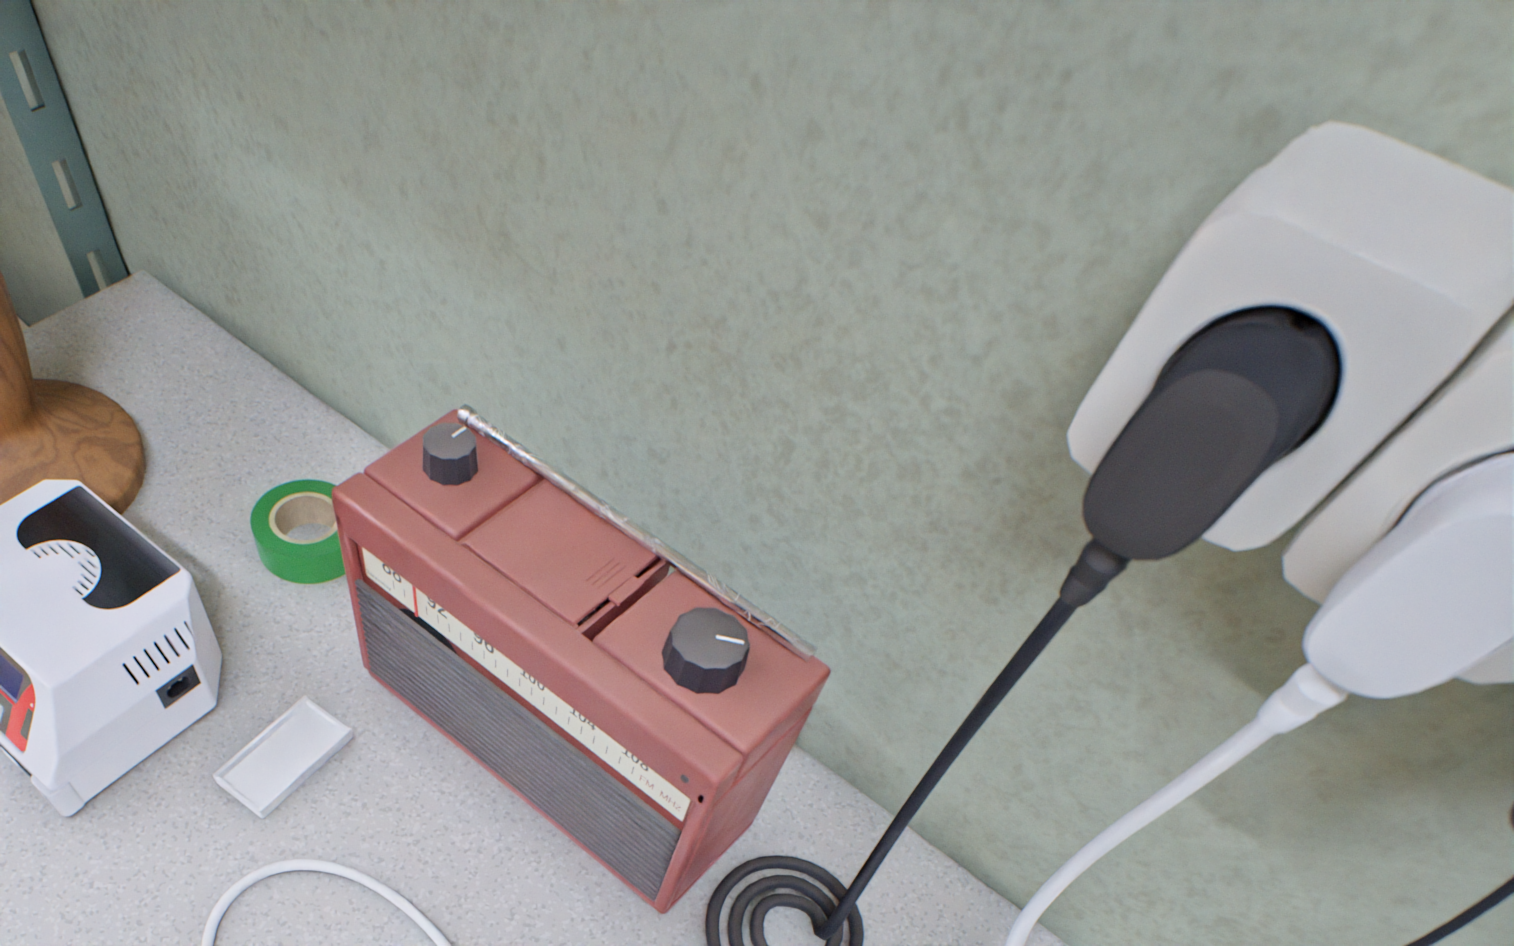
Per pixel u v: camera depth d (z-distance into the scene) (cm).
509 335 43.5
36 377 56.7
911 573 37.1
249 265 54.0
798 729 37.6
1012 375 29.5
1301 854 33.7
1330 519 22.6
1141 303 26.1
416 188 41.4
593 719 35.3
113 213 60.6
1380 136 21.2
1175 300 21.9
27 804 44.5
